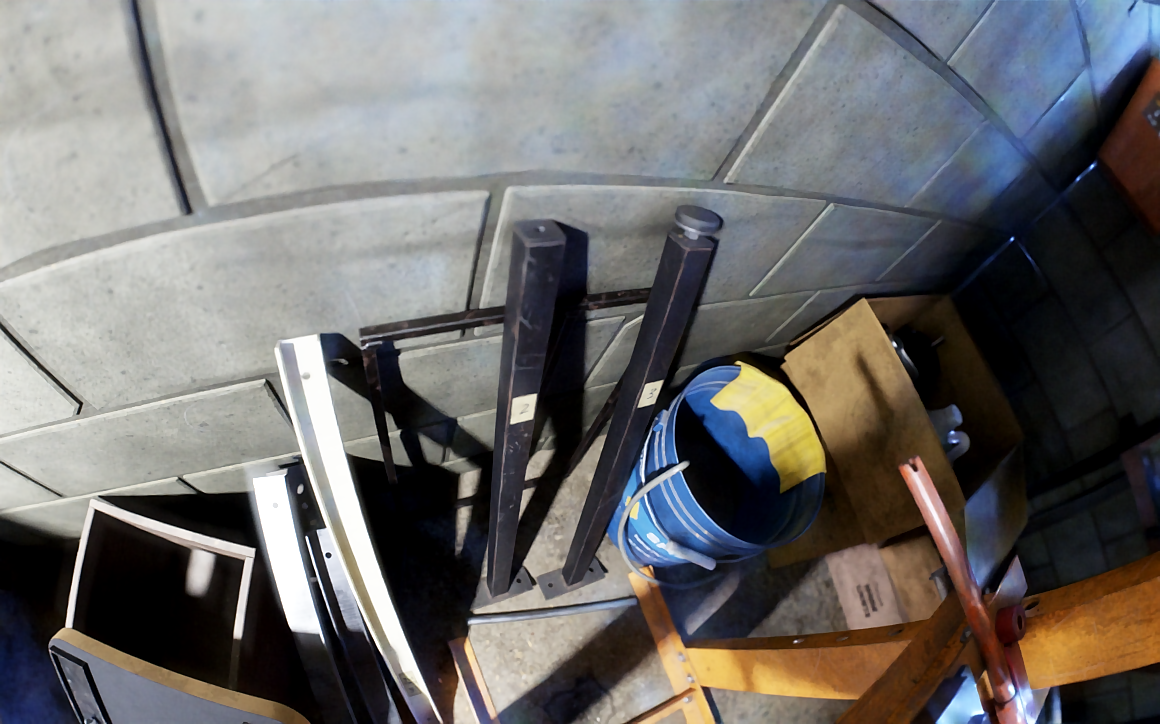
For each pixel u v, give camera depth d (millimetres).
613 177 342
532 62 227
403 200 283
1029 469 1051
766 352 943
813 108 326
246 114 181
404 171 262
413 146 248
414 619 735
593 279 455
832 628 959
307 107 196
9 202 121
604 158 316
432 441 683
